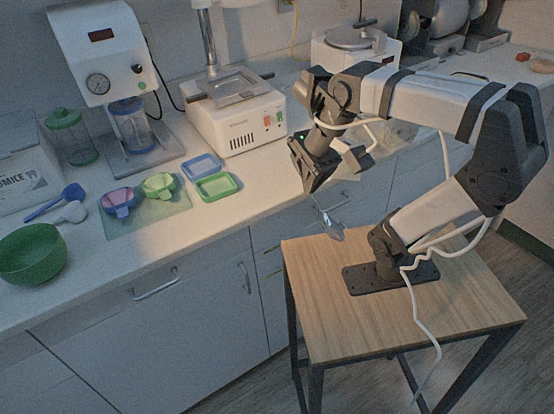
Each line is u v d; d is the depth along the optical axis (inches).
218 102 34.70
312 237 32.97
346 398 52.12
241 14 44.16
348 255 31.15
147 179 33.58
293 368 50.63
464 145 46.86
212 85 38.01
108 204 31.62
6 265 26.66
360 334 25.77
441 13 49.00
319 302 27.91
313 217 38.20
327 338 25.71
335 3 50.19
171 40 41.62
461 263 29.77
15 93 36.64
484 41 53.11
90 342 31.25
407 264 26.84
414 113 18.93
